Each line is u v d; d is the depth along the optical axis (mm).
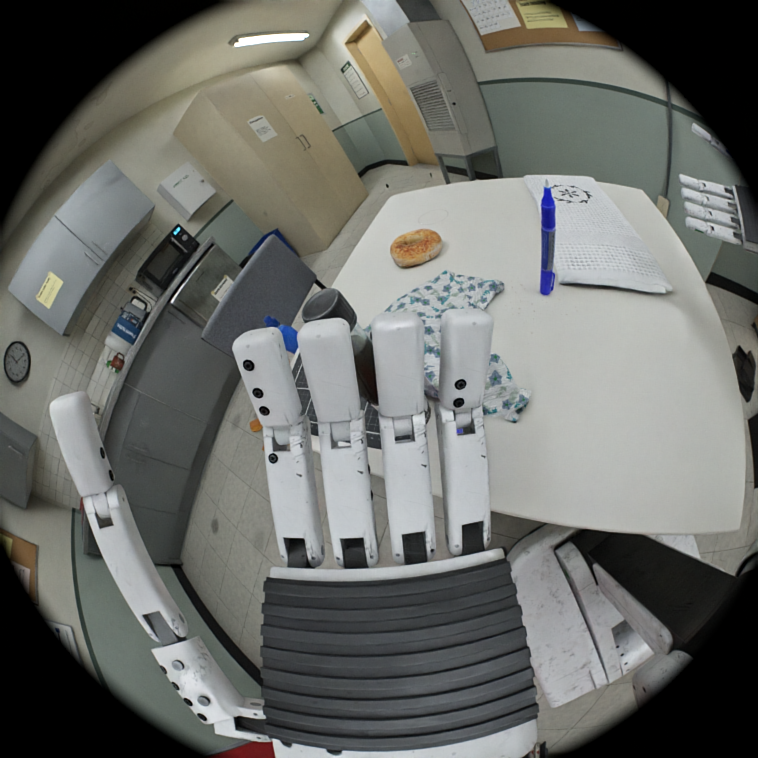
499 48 421
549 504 182
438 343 298
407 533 74
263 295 712
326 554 952
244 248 2097
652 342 183
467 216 419
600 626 211
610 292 232
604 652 167
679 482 116
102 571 584
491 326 61
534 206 359
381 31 670
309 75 1727
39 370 583
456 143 1292
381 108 1974
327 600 51
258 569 1036
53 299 536
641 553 190
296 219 1968
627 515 138
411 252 386
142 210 945
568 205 305
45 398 644
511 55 434
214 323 588
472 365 66
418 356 64
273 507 71
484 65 637
